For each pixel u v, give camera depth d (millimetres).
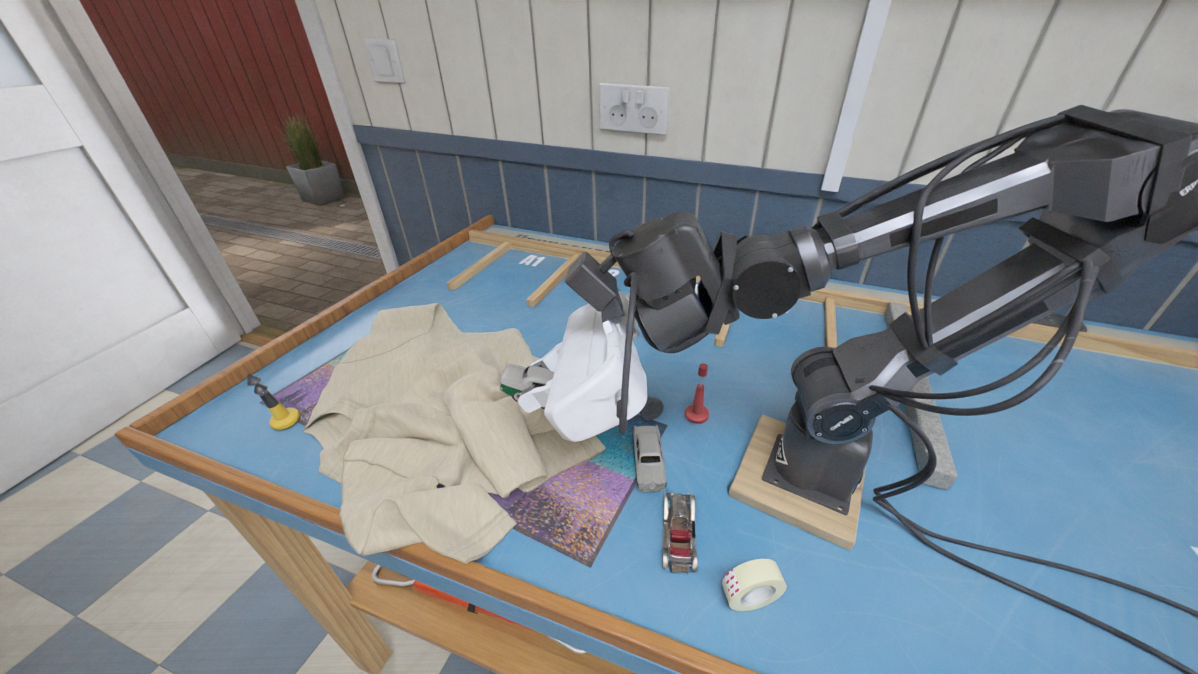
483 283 920
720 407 639
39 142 1327
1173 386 695
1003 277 375
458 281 899
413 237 1308
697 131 896
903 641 402
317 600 798
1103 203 299
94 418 1527
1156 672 386
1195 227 303
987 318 355
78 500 1336
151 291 1652
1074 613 419
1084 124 329
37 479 1392
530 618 423
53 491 1359
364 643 936
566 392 358
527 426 573
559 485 527
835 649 396
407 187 1215
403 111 1091
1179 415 643
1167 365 739
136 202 1566
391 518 444
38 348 1387
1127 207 298
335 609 842
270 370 687
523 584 412
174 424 595
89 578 1155
